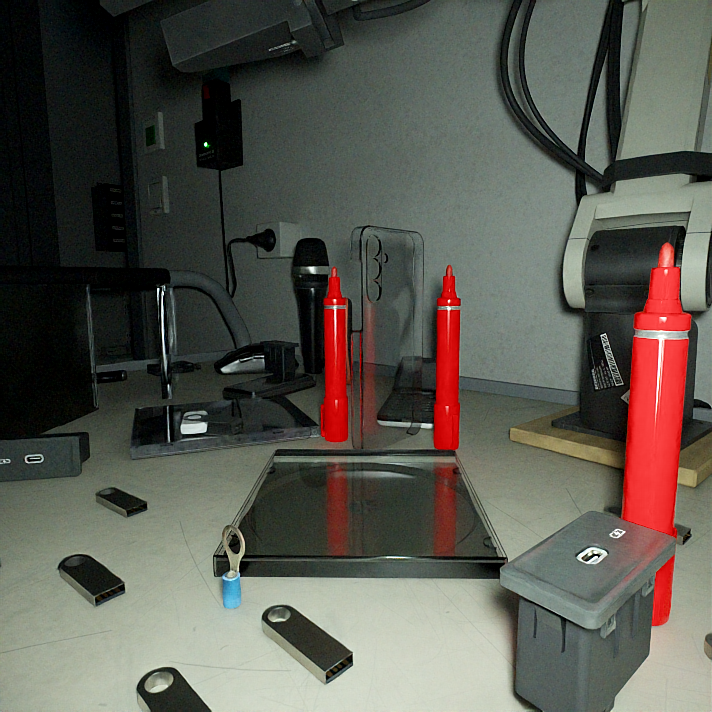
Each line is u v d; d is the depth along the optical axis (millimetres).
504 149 635
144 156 1233
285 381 579
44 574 222
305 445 398
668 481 179
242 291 1027
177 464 358
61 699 155
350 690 158
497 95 633
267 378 594
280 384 566
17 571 225
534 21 595
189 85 1075
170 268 1207
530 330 637
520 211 629
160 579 218
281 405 490
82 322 487
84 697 156
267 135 927
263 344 672
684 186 359
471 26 646
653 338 175
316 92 836
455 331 371
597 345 377
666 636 181
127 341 2482
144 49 1181
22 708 152
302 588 211
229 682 161
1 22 1821
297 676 164
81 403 485
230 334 1071
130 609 198
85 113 2271
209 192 1068
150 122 1174
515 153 626
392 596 205
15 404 397
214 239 1074
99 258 2367
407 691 157
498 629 185
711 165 357
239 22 285
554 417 431
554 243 606
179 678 157
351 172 804
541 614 132
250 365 712
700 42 381
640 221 389
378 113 757
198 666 168
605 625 127
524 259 632
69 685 161
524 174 621
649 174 372
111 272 793
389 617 192
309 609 197
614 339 365
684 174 362
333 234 844
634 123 393
